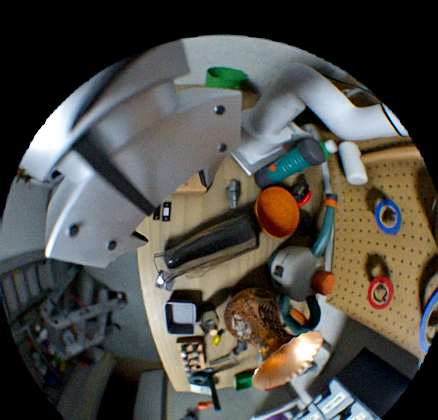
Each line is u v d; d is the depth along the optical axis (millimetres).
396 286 114
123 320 1132
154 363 1294
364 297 200
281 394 467
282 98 100
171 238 300
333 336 291
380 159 83
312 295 259
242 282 356
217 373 406
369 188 158
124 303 1031
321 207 333
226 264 338
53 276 807
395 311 105
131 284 1103
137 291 1126
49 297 380
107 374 858
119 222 56
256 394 750
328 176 289
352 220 230
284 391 453
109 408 842
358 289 220
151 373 1216
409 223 73
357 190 194
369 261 192
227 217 319
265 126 188
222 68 104
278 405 456
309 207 365
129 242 91
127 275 1082
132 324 1161
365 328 189
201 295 338
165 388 1043
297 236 370
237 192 289
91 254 51
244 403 763
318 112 87
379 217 129
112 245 59
